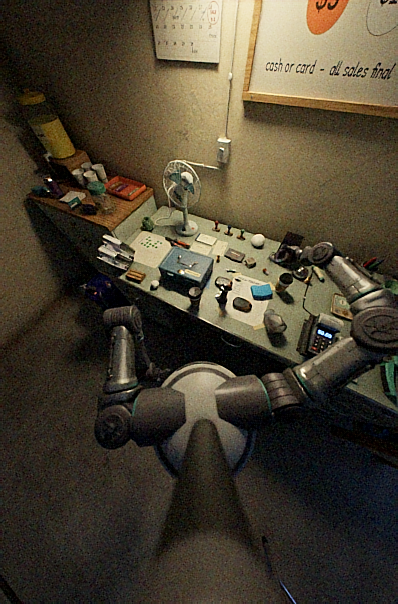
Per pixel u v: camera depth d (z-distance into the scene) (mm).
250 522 1003
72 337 1577
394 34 428
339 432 1133
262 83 588
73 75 855
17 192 1192
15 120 1056
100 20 658
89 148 1168
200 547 55
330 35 467
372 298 318
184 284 874
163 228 1121
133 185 1186
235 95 646
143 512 1033
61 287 1751
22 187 1204
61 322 1652
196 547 55
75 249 1714
